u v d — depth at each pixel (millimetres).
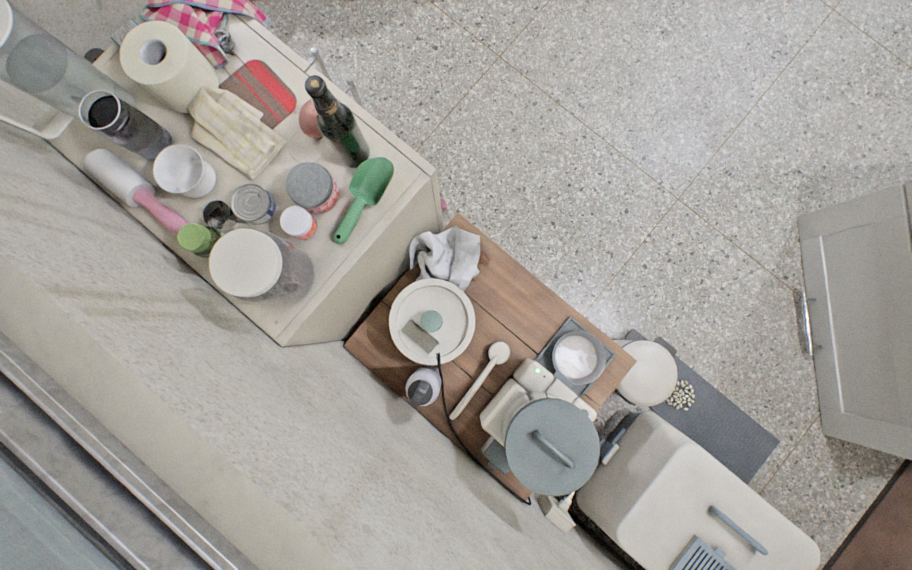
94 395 408
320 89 579
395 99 1636
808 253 1550
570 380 1097
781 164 1615
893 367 1273
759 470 1517
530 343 1138
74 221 607
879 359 1314
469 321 1024
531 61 1650
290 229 751
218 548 380
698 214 1598
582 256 1584
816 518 1503
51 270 462
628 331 1560
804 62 1651
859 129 1628
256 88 821
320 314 838
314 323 847
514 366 1132
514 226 1593
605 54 1653
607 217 1597
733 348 1555
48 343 412
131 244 687
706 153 1619
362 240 797
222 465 402
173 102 778
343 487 518
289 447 506
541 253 1584
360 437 693
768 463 1519
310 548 396
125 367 410
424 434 989
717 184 1608
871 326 1335
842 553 1487
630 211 1599
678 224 1595
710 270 1580
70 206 641
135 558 331
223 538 394
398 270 1164
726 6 1671
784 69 1648
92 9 1386
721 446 1518
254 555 395
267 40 833
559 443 823
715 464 1150
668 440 1209
